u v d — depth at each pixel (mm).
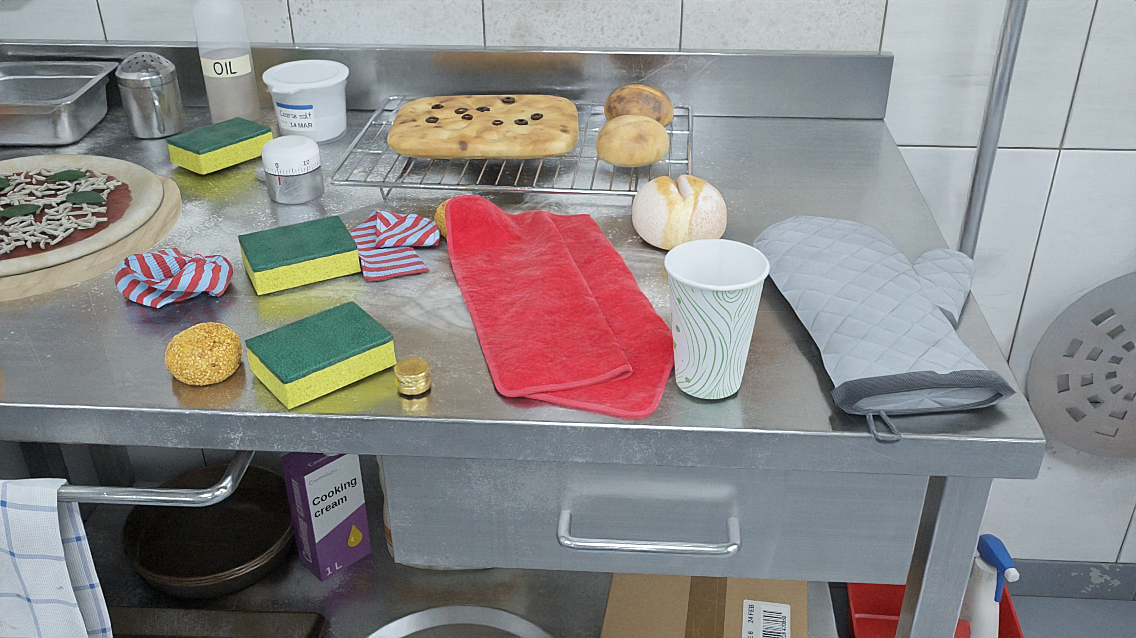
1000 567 1524
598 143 1183
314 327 890
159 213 1132
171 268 1007
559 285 987
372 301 995
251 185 1222
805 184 1216
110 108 1441
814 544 894
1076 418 1650
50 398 864
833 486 861
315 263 1010
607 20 1379
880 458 829
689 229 1043
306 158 1157
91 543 1656
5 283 1003
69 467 1837
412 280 1029
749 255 842
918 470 832
